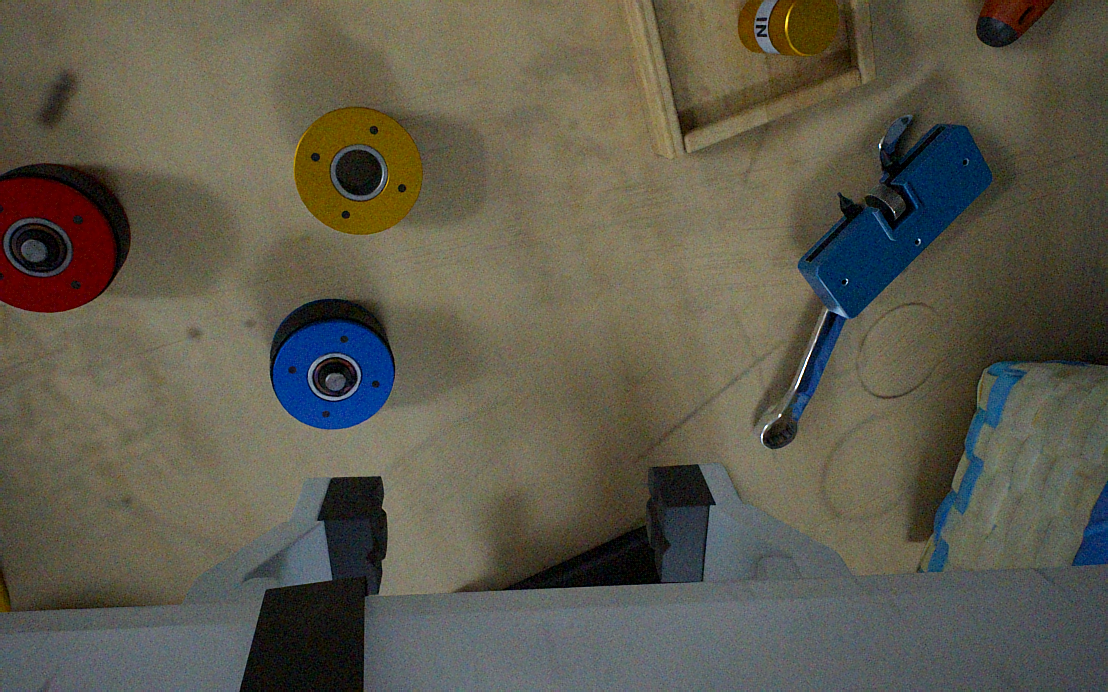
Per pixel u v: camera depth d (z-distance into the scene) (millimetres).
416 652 104
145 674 101
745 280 390
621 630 107
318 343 315
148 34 284
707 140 336
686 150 336
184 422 340
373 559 152
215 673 101
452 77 317
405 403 365
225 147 304
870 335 425
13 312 305
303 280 331
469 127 326
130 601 364
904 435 459
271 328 335
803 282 400
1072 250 441
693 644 105
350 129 293
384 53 307
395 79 312
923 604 111
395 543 392
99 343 318
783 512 455
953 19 369
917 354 439
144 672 101
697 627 108
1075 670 100
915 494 480
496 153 334
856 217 374
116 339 319
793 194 380
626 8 316
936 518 466
